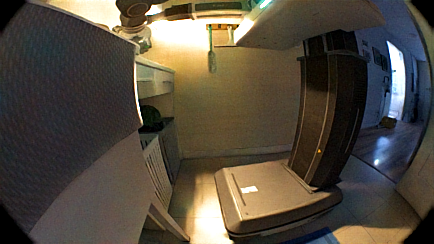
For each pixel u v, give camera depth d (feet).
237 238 1.268
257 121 3.914
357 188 1.909
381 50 4.078
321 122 1.454
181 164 3.804
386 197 1.164
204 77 3.429
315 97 1.514
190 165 3.756
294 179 1.878
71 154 0.227
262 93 3.656
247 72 3.447
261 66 3.410
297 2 0.558
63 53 0.179
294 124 4.032
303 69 1.627
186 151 4.046
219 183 2.150
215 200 2.387
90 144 0.305
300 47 3.239
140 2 0.494
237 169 2.327
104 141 0.379
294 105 3.826
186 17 1.619
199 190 2.707
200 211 2.074
